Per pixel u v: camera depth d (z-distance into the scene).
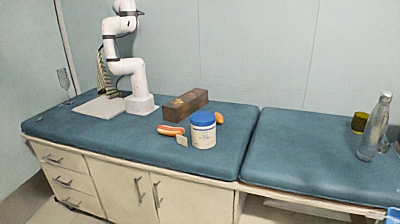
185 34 1.257
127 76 1.514
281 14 1.063
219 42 1.219
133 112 1.188
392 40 0.954
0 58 1.106
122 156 0.934
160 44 1.332
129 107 1.184
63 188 1.283
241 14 1.119
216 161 0.821
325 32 1.037
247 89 1.293
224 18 1.154
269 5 1.060
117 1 1.092
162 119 1.128
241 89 1.304
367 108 1.130
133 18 1.020
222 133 0.999
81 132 1.016
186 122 1.097
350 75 1.087
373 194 0.667
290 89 1.217
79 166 1.107
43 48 1.391
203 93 1.245
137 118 1.140
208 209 0.939
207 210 0.944
